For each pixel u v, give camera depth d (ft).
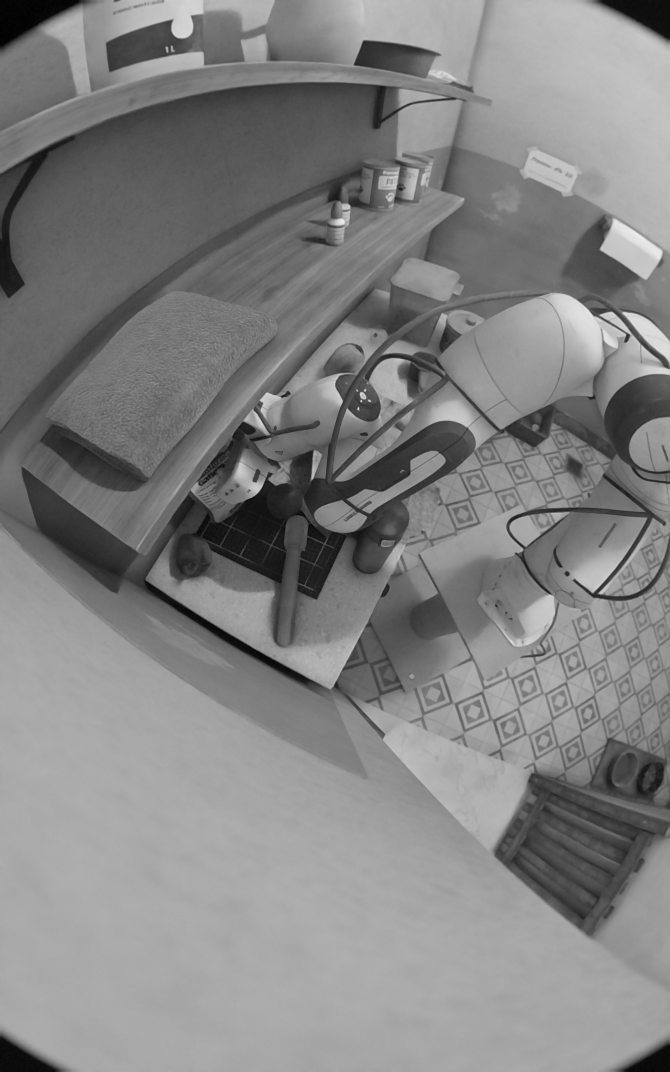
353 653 4.721
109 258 0.945
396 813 0.535
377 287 3.691
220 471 2.063
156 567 2.427
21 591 0.515
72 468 1.074
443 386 1.122
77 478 1.063
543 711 4.550
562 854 2.670
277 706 1.052
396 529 1.782
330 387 1.392
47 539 1.304
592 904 1.759
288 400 1.581
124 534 1.012
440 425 1.138
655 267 2.743
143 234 0.998
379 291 3.577
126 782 0.246
